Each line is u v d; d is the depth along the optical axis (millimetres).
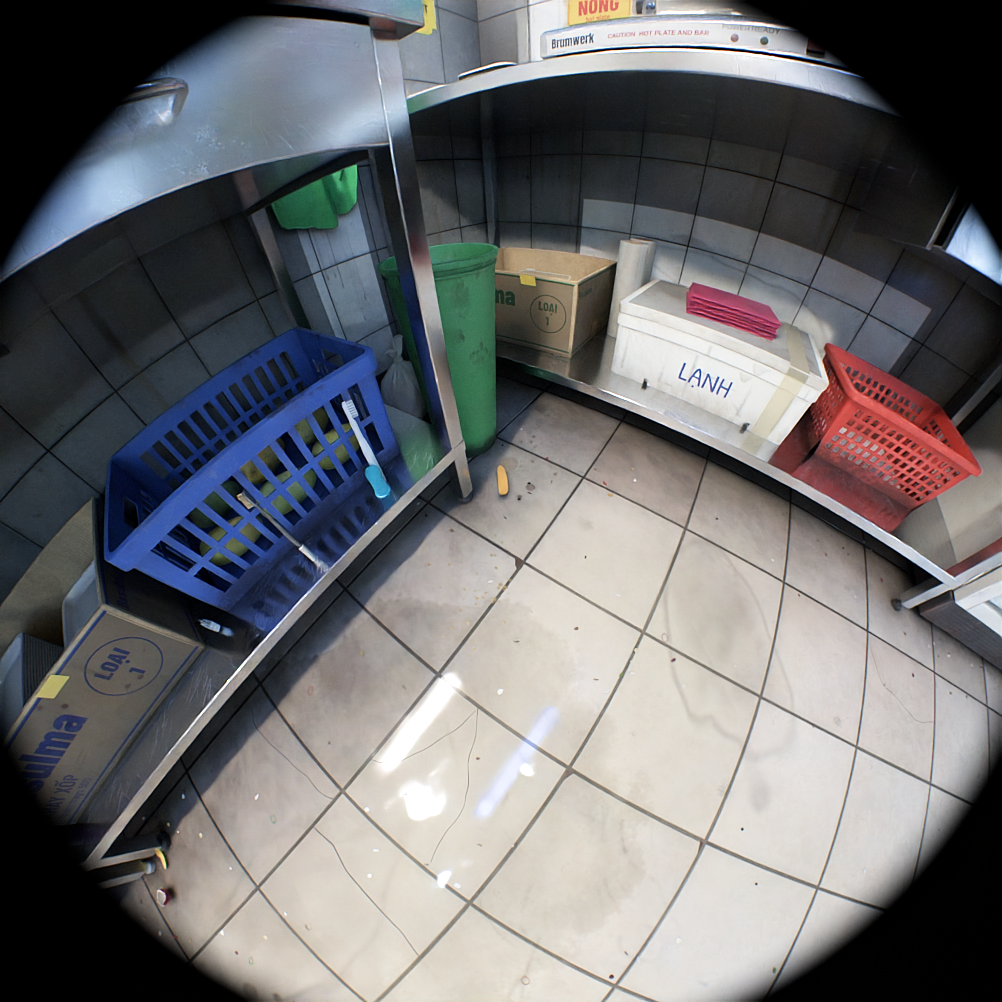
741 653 525
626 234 815
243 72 84
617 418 969
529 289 730
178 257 379
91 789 194
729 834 329
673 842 340
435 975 218
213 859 290
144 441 407
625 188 701
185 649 351
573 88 302
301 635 594
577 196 797
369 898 298
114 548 250
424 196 758
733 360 551
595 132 605
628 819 377
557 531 729
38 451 282
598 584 646
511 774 440
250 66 83
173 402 515
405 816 394
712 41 146
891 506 479
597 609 614
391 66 155
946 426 395
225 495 352
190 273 417
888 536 442
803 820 308
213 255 436
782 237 548
